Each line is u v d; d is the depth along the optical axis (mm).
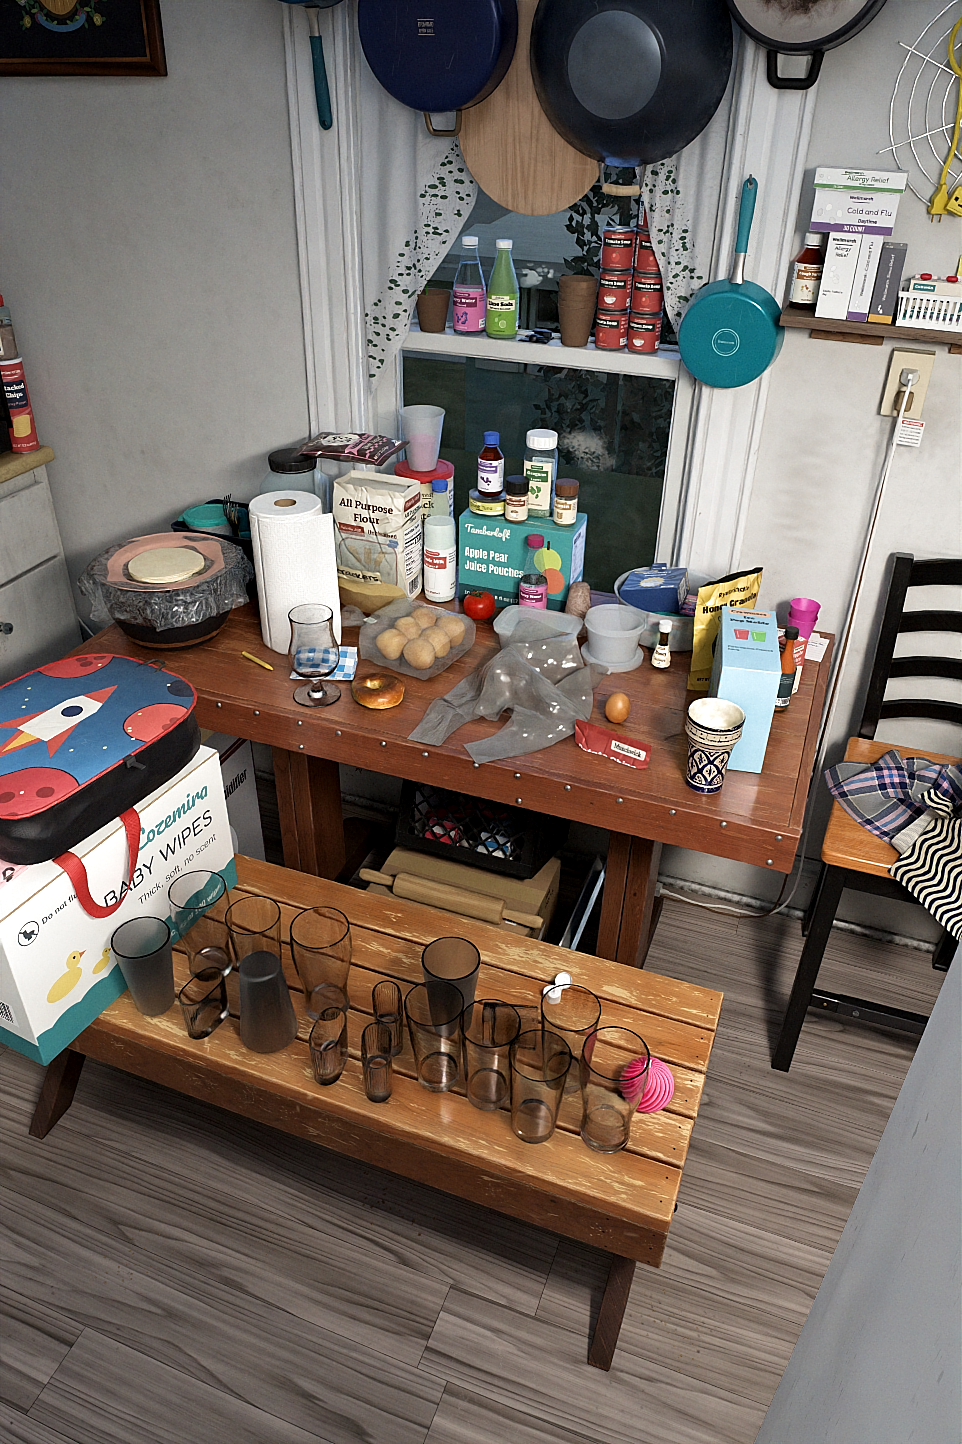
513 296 2065
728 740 1514
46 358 2486
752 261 1796
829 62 1614
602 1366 1605
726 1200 1856
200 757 1680
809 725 1758
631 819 1598
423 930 1769
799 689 1861
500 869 2218
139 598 1828
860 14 1492
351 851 2565
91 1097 2017
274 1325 1653
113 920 1567
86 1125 1963
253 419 2360
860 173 1590
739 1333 1654
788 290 1812
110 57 2020
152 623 1857
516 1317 1672
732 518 2047
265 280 2170
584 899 2219
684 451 2080
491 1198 1451
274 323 2215
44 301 2402
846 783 1913
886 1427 336
